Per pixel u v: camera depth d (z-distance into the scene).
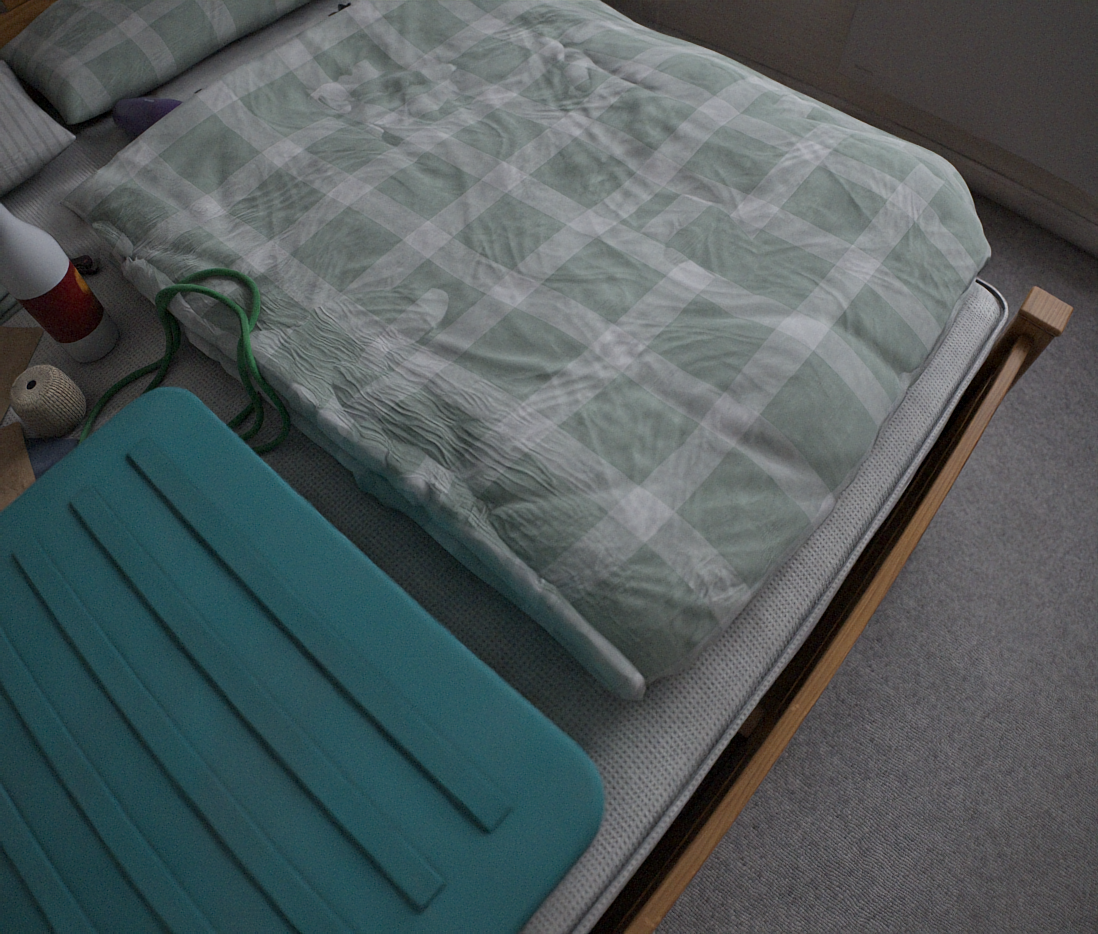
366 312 0.771
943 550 1.264
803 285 0.760
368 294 0.783
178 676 0.467
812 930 0.970
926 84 1.587
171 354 0.861
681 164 0.873
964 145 1.711
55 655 0.476
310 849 0.412
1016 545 1.262
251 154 0.886
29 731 0.448
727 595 0.616
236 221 0.846
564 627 0.594
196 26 1.172
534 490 0.634
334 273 0.795
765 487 0.654
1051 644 1.165
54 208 1.063
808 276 0.767
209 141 0.883
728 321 0.735
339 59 0.990
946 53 1.500
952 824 1.032
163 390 0.592
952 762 1.079
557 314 0.739
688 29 2.028
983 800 1.046
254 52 1.268
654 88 0.932
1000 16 1.358
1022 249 1.654
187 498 0.534
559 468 0.641
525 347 0.718
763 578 0.637
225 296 0.783
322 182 0.866
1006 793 1.048
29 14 1.287
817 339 0.711
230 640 0.480
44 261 0.748
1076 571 1.231
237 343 0.756
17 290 0.751
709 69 0.950
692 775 0.646
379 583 0.498
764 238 0.803
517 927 0.390
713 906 0.995
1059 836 1.008
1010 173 1.675
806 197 0.826
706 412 0.681
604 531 0.610
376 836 0.413
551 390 0.684
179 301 0.794
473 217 0.833
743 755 0.771
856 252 0.784
